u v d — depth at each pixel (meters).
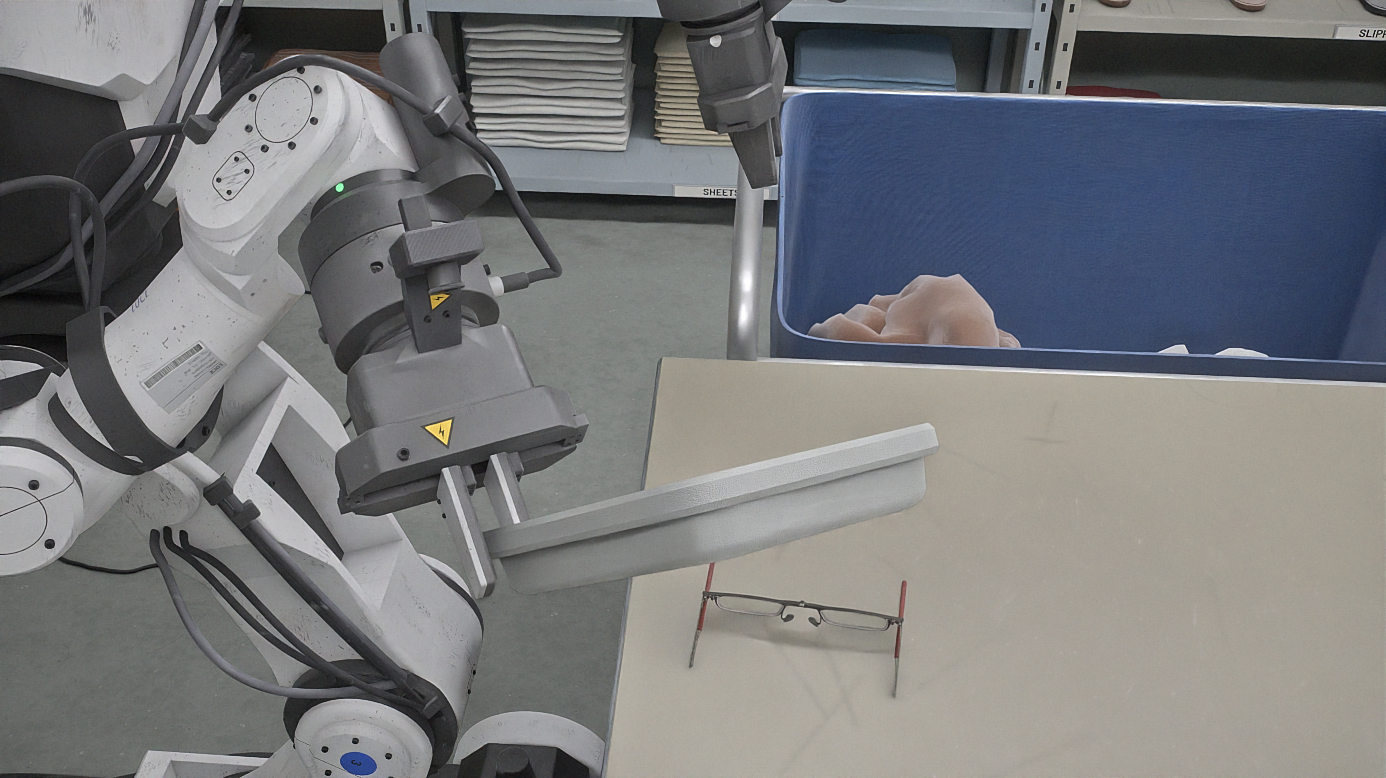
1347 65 3.083
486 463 0.711
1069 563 0.938
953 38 3.106
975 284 1.721
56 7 0.735
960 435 1.046
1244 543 0.954
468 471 0.690
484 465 0.710
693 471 1.012
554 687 1.956
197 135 0.723
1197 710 0.838
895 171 1.641
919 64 2.867
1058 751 0.814
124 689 1.948
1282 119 1.569
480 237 0.640
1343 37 2.584
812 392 1.088
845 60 2.882
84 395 0.751
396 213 0.704
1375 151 1.584
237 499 0.991
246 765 1.433
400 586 1.148
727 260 2.851
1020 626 0.893
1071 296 1.722
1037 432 1.049
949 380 1.101
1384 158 1.586
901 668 0.864
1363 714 0.836
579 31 2.814
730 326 1.168
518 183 2.885
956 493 0.994
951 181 1.644
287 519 1.036
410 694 1.104
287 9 3.164
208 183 0.724
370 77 0.708
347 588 1.078
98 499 0.774
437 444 0.671
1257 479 1.007
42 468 0.726
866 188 1.657
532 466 0.727
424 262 0.630
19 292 0.924
